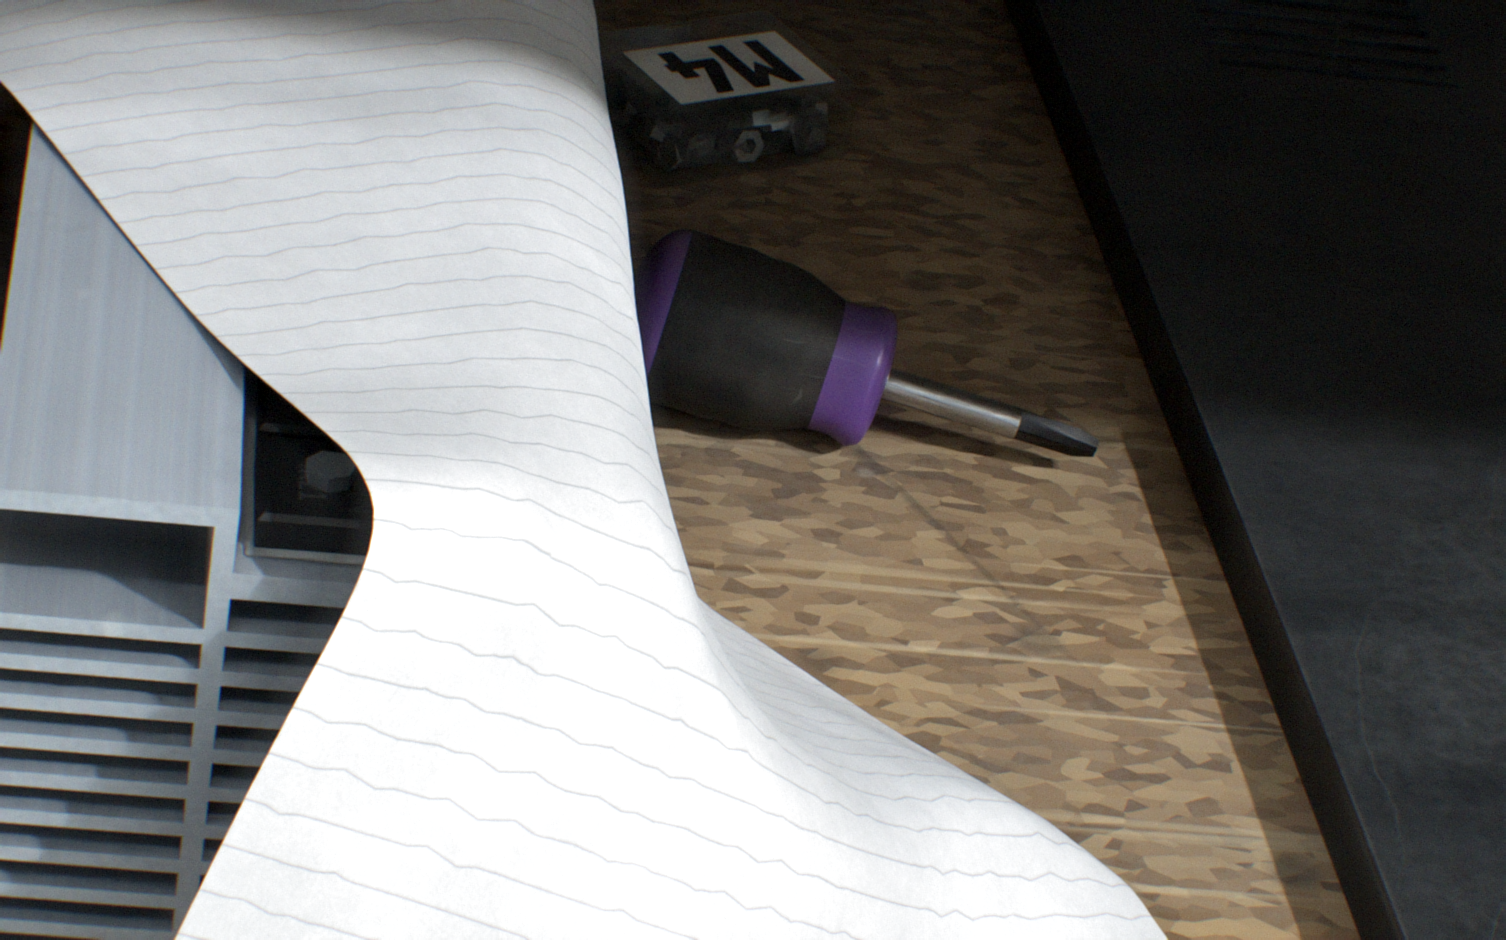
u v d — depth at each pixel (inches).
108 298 21.19
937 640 27.93
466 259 22.24
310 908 20.04
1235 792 26.92
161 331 20.99
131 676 20.16
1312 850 26.48
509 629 20.04
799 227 32.98
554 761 20.50
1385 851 25.62
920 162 34.42
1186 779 26.96
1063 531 29.49
